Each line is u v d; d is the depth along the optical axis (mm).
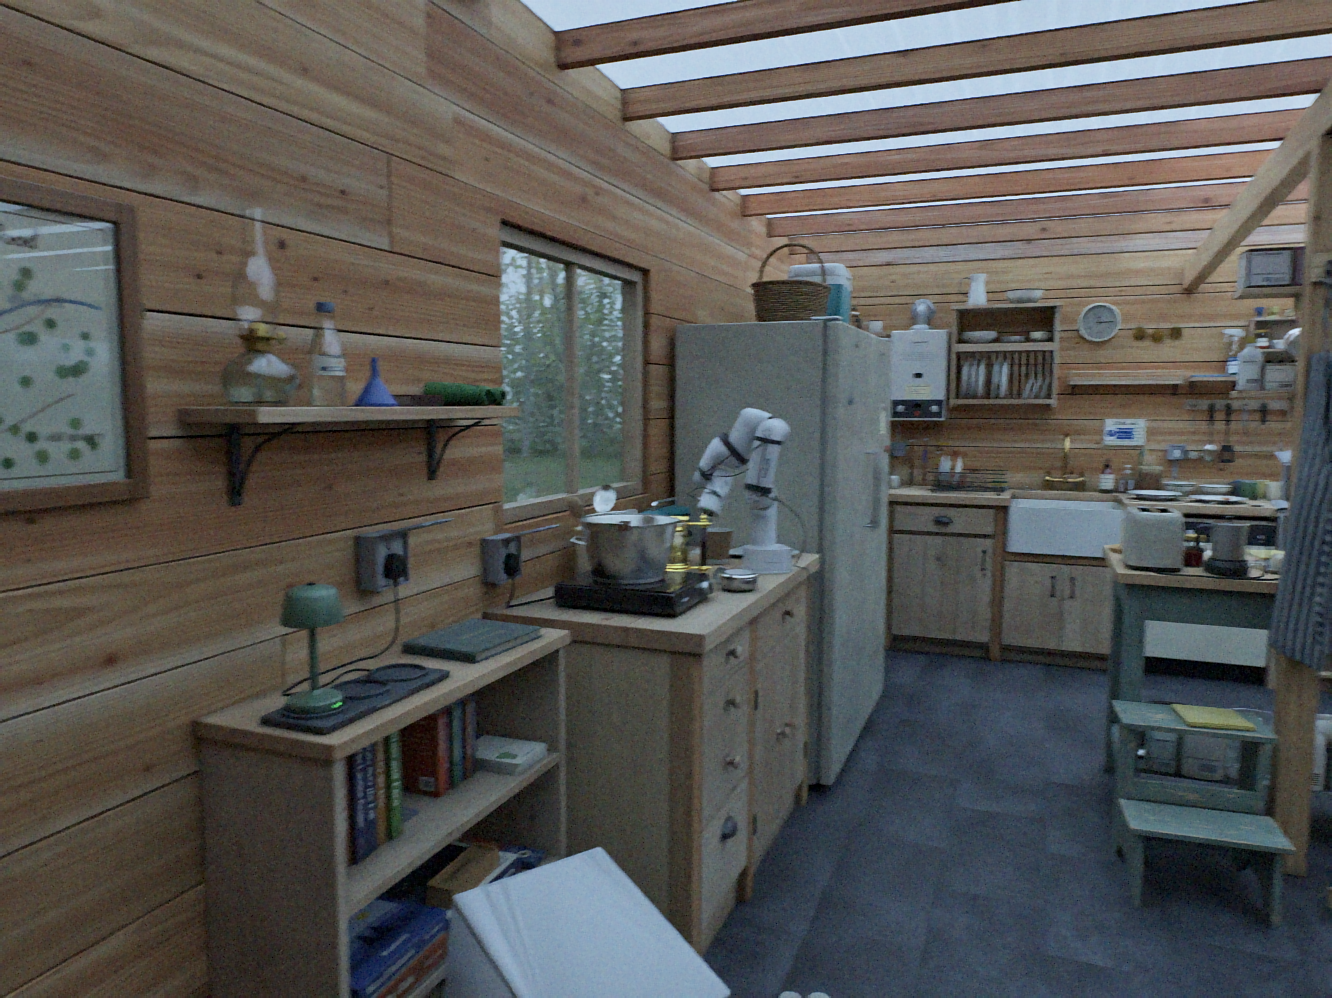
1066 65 2547
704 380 3423
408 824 1791
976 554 5135
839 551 3332
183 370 1512
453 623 2224
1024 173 3793
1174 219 4373
